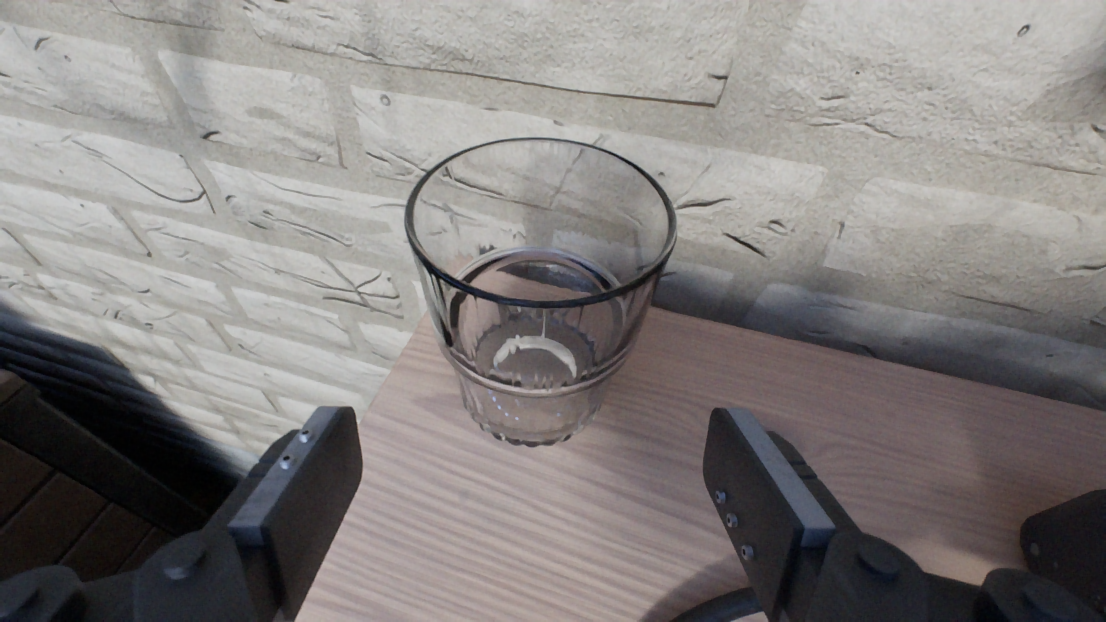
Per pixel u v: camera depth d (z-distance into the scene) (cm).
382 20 19.5
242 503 8.5
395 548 15.7
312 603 14.6
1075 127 15.8
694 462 18.0
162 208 33.8
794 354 21.6
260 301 38.9
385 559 15.5
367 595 14.8
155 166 30.2
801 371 20.9
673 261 24.3
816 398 20.1
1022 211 17.8
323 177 27.2
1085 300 19.9
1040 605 6.1
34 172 34.3
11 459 53.0
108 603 6.7
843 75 16.4
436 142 23.0
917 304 22.3
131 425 83.8
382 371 42.0
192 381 57.6
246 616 6.1
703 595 15.1
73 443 58.7
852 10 15.1
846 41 15.7
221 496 100.5
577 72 18.7
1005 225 18.6
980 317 21.9
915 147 17.6
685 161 20.1
